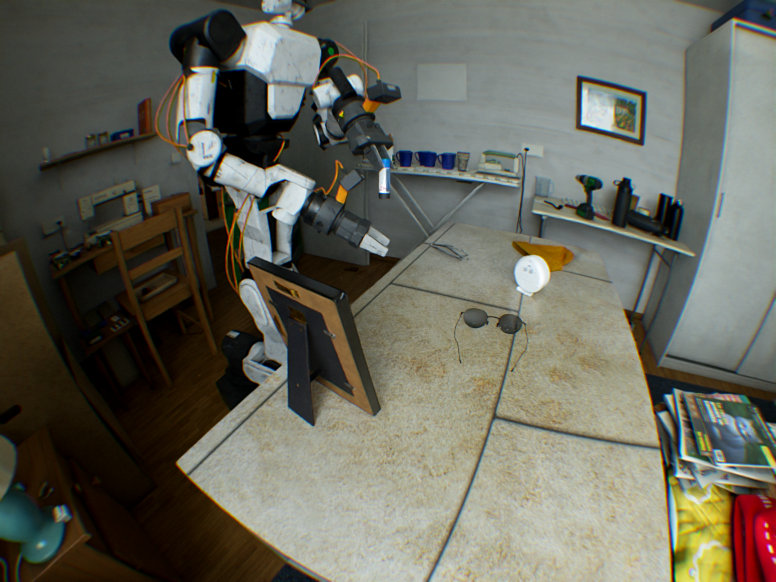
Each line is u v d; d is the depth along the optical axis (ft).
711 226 3.119
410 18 5.465
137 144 4.528
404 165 6.240
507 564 0.736
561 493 0.964
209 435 1.225
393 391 1.567
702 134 3.057
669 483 1.279
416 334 2.004
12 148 2.033
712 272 3.418
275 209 2.340
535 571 0.686
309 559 0.777
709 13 2.115
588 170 5.483
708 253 3.365
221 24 1.282
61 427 1.578
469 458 1.190
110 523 1.281
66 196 3.365
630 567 0.572
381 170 2.213
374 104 2.061
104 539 1.046
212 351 5.137
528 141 5.863
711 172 2.953
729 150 2.454
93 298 4.412
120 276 4.998
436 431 1.334
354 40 5.818
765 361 2.983
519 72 5.174
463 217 7.395
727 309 3.401
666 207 4.081
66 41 2.079
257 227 2.556
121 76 3.469
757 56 1.432
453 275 2.769
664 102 3.796
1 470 0.480
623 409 1.302
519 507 0.946
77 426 1.758
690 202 3.840
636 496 0.838
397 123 7.019
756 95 1.733
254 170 2.060
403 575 0.739
